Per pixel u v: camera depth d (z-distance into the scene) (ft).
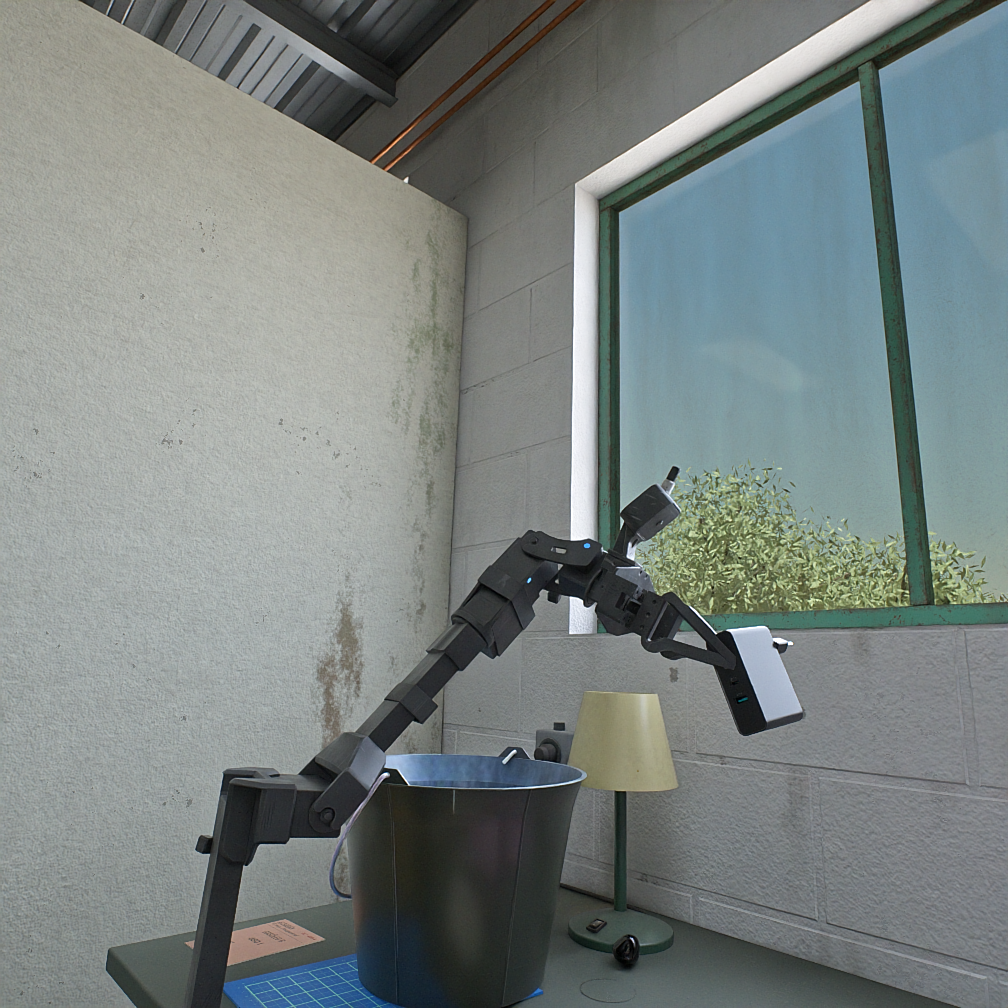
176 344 4.398
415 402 5.589
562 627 4.636
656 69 4.897
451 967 2.526
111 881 3.754
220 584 4.370
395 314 5.581
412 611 5.289
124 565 4.022
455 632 2.144
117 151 4.319
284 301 4.943
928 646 3.056
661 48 4.908
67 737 3.717
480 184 6.261
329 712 4.730
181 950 3.009
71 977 3.573
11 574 3.655
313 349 5.044
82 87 4.232
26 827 3.542
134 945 3.039
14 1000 3.406
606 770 3.315
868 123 3.957
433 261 5.928
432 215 5.995
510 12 6.405
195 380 4.446
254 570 4.527
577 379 5.000
